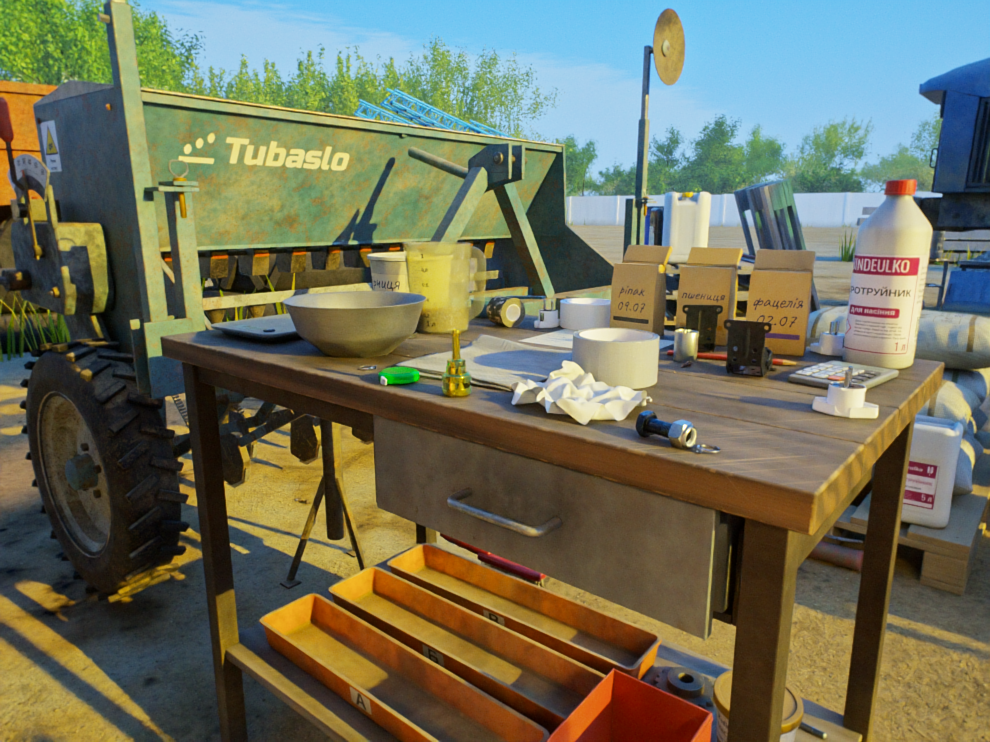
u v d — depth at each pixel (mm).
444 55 42956
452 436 767
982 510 2052
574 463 647
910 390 806
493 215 3021
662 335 1159
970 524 1959
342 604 1348
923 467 1908
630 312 1144
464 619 1294
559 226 3096
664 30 2749
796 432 652
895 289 886
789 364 931
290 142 2062
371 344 956
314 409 954
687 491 577
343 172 2278
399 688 1160
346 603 1337
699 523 591
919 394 824
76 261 1734
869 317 910
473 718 1084
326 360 964
